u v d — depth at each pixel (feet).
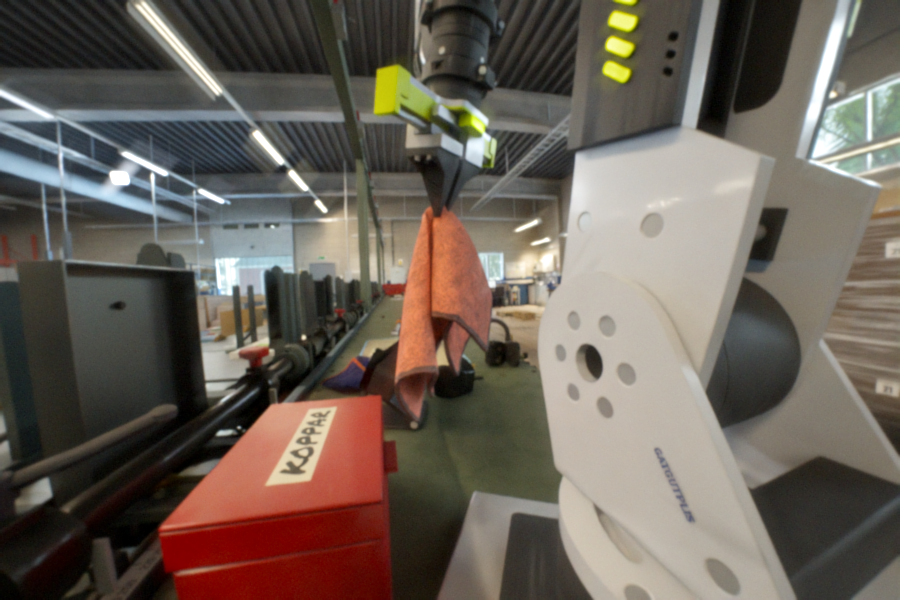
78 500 0.492
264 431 0.628
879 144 10.170
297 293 2.141
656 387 0.218
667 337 0.208
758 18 0.275
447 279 0.880
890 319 2.150
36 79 13.693
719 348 0.200
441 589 0.467
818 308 0.241
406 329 0.841
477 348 2.596
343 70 3.347
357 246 38.751
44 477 0.409
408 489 0.801
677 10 0.184
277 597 0.393
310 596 0.404
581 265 0.316
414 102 0.726
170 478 0.842
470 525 0.603
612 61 0.241
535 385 1.602
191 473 1.037
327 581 0.408
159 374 0.933
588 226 0.303
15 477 0.389
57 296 0.576
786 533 0.179
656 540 0.218
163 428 0.931
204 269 27.627
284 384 2.665
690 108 0.199
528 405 1.344
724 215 0.180
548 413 0.361
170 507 0.685
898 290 2.113
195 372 1.039
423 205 40.018
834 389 0.246
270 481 0.454
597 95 0.260
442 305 0.848
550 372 0.354
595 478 0.284
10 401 0.835
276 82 15.974
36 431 0.894
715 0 0.180
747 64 0.289
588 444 0.293
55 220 31.717
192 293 1.022
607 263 0.280
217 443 1.002
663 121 0.203
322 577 0.406
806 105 0.238
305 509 0.397
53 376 0.583
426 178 0.934
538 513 0.625
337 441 0.586
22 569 0.357
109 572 0.453
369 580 0.422
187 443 0.749
